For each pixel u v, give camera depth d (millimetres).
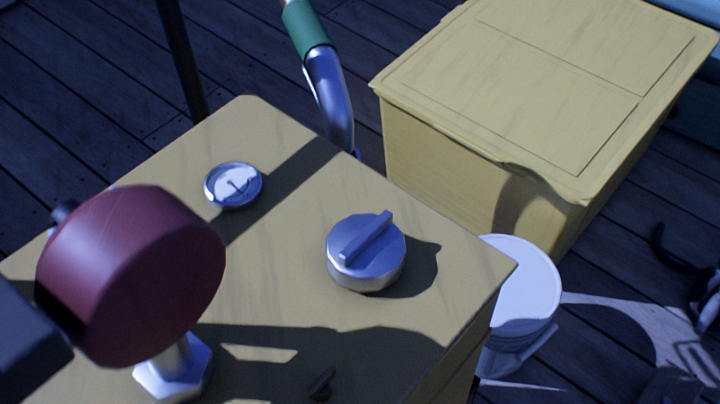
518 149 1327
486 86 1435
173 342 519
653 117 1381
